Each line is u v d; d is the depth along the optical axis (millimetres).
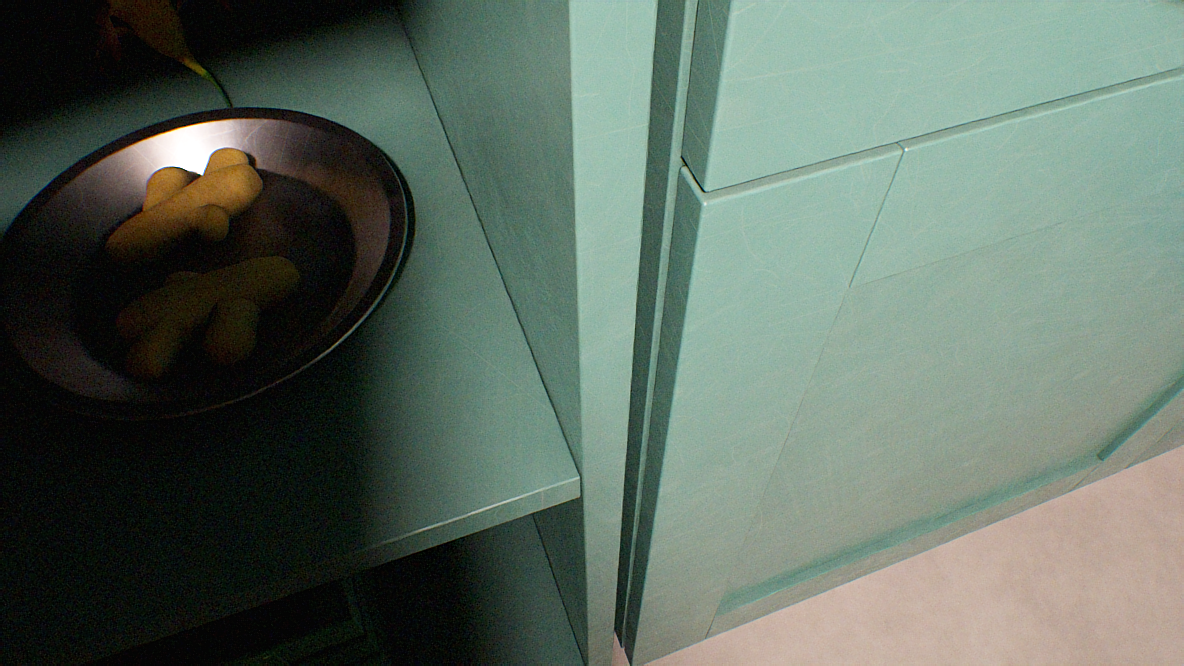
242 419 392
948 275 346
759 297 288
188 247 455
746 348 315
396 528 361
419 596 722
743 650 784
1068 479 743
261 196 480
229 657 684
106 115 523
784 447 435
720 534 487
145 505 366
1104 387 573
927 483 600
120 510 364
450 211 475
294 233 463
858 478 527
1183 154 321
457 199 481
